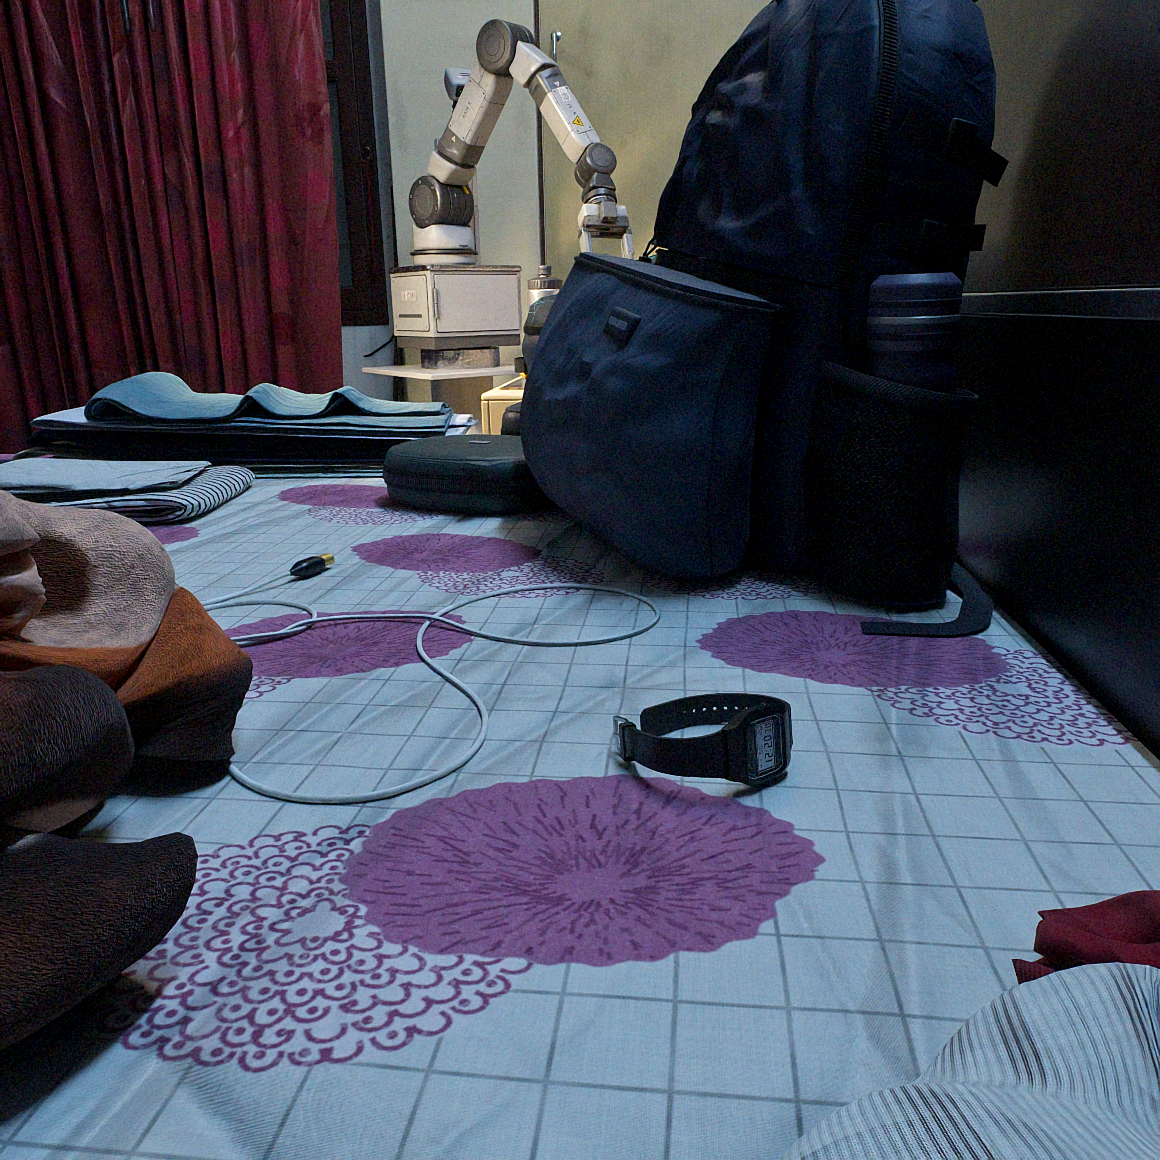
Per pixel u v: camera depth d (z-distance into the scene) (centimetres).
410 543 83.6
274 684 52.6
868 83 58.6
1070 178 54.8
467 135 203.8
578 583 70.7
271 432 117.3
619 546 68.5
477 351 221.7
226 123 272.1
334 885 34.2
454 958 30.3
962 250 63.0
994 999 18.2
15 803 27.8
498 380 280.7
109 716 32.3
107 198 284.5
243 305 287.2
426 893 33.7
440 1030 27.3
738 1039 26.7
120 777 37.3
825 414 63.1
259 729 47.0
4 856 27.5
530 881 34.3
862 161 59.4
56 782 29.3
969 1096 14.7
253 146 277.2
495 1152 23.3
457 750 44.5
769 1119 24.1
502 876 34.6
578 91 255.3
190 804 40.0
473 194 232.4
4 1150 23.6
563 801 39.8
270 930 31.8
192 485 98.4
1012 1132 13.7
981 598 63.7
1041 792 39.8
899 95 59.0
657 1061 26.0
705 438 62.7
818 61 61.2
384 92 278.1
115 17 266.6
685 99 253.2
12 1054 26.6
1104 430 49.2
